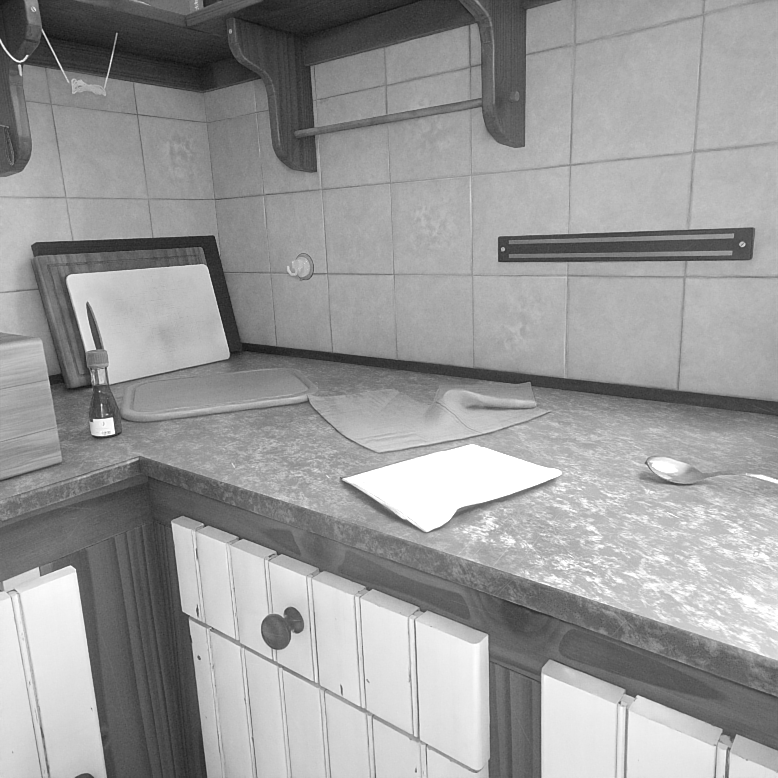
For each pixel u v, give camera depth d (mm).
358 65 1218
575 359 1072
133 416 998
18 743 737
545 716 536
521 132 1034
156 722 952
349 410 1004
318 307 1408
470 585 545
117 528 869
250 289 1533
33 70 1218
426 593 619
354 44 1192
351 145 1266
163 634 944
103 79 1317
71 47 1247
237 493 723
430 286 1218
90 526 840
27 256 1242
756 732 455
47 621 741
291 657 736
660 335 982
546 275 1075
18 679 728
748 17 840
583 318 1049
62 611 752
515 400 966
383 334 1312
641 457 762
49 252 1247
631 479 699
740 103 863
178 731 984
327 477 742
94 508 842
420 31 1105
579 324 1056
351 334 1366
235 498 727
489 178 1101
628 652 502
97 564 853
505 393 1062
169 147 1442
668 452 774
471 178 1123
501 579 524
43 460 811
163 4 1270
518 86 1011
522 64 1013
